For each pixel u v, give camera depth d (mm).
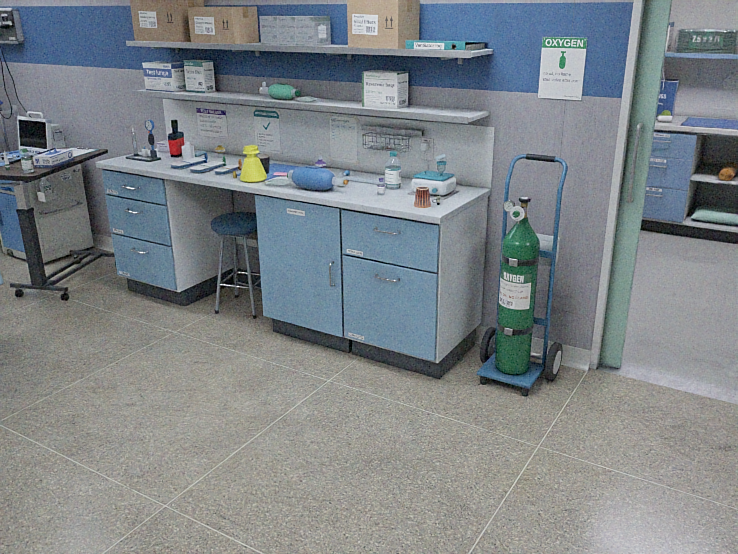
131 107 4895
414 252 3331
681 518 2608
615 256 3480
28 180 4215
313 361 3772
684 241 5607
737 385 3506
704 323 4181
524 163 3517
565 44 3225
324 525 2587
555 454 2982
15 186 4309
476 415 3268
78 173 5290
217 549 2477
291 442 3077
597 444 3047
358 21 3480
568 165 3403
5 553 2466
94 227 5562
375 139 3925
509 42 3363
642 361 3746
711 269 5020
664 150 5529
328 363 3750
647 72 3136
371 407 3339
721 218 5564
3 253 5451
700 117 5819
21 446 3063
